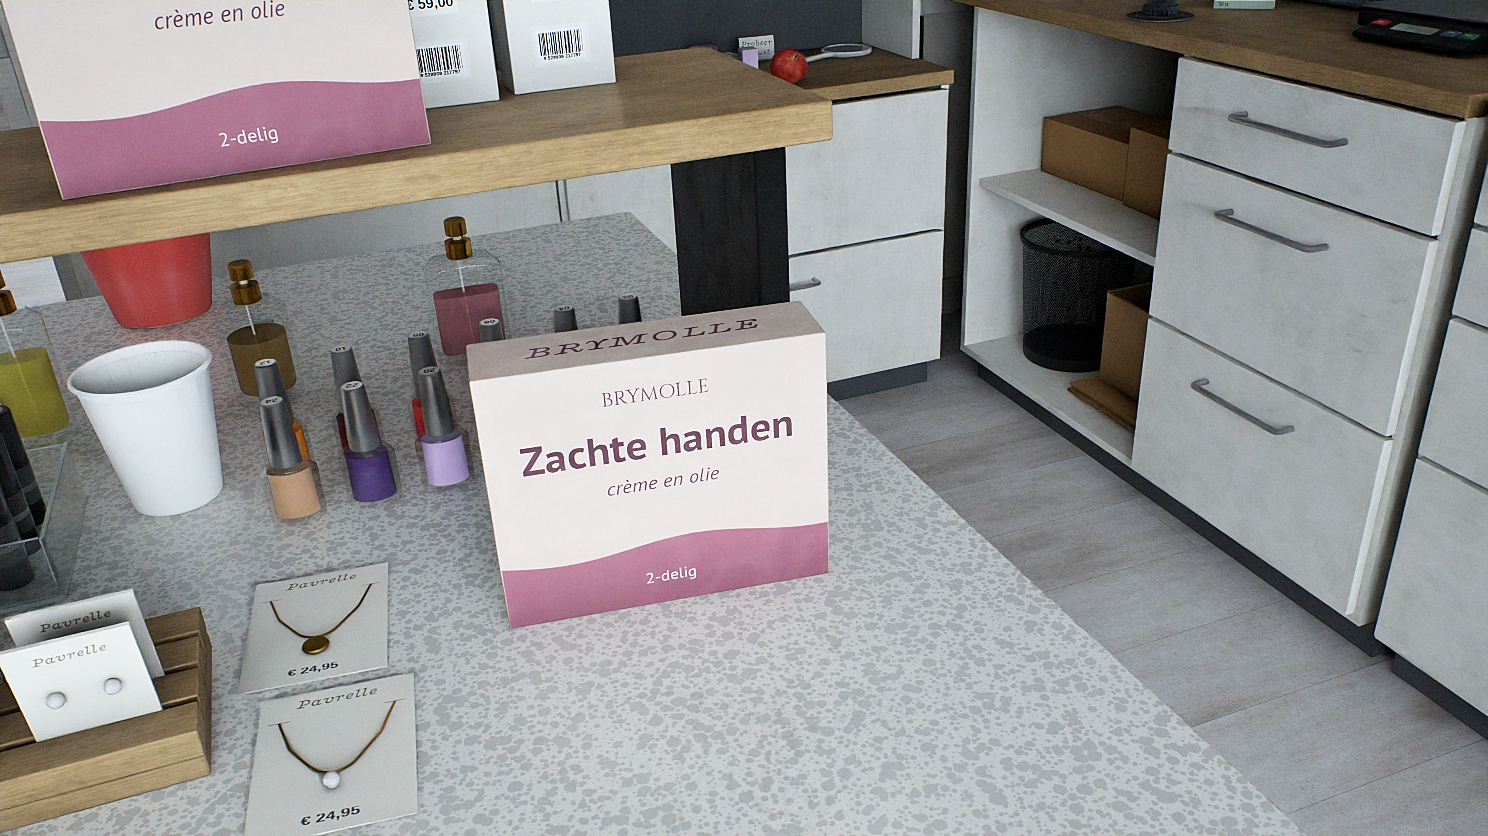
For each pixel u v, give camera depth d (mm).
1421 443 1672
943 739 526
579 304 1013
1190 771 502
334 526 712
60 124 538
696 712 550
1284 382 1890
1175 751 513
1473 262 1540
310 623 623
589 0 700
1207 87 1914
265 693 578
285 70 568
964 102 3052
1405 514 1723
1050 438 2633
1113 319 2510
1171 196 2046
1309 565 1921
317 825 497
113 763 509
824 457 610
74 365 950
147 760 514
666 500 600
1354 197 1692
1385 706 1829
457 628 616
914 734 530
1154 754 512
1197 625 2027
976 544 661
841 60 2668
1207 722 1818
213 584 663
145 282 985
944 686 557
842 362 2723
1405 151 1600
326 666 590
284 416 689
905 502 704
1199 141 1956
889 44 2719
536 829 492
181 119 557
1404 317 1655
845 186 2541
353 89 584
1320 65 1699
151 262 978
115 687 510
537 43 700
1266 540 2002
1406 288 1642
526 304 1019
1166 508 2346
